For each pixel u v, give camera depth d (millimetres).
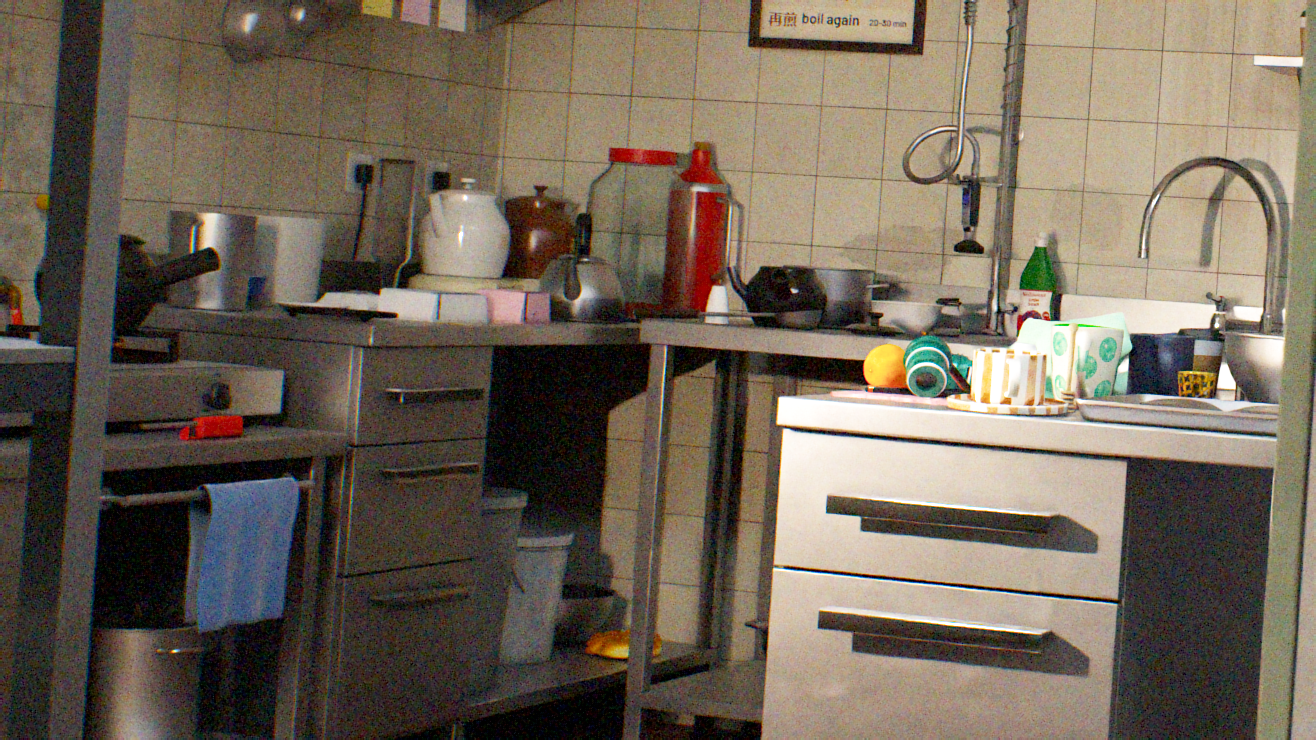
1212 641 3675
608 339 5559
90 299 2150
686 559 6219
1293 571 1181
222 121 5434
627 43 6304
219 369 4626
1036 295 5912
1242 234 5878
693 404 6227
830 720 3401
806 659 3413
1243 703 3835
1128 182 5954
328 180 5774
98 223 2154
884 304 5700
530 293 5388
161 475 4896
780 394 6101
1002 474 3348
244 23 5480
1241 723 3832
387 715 4932
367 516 4836
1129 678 3353
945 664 3361
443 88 6158
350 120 5835
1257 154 5874
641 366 6267
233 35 5085
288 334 4833
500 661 5718
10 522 3995
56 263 2150
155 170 5254
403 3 5450
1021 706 3332
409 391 4874
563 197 6337
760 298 5618
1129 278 5946
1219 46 5906
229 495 4345
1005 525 3309
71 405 2142
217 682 4850
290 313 4951
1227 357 3683
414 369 4946
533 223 6093
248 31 5494
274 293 5376
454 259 5809
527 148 6368
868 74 6133
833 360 6134
